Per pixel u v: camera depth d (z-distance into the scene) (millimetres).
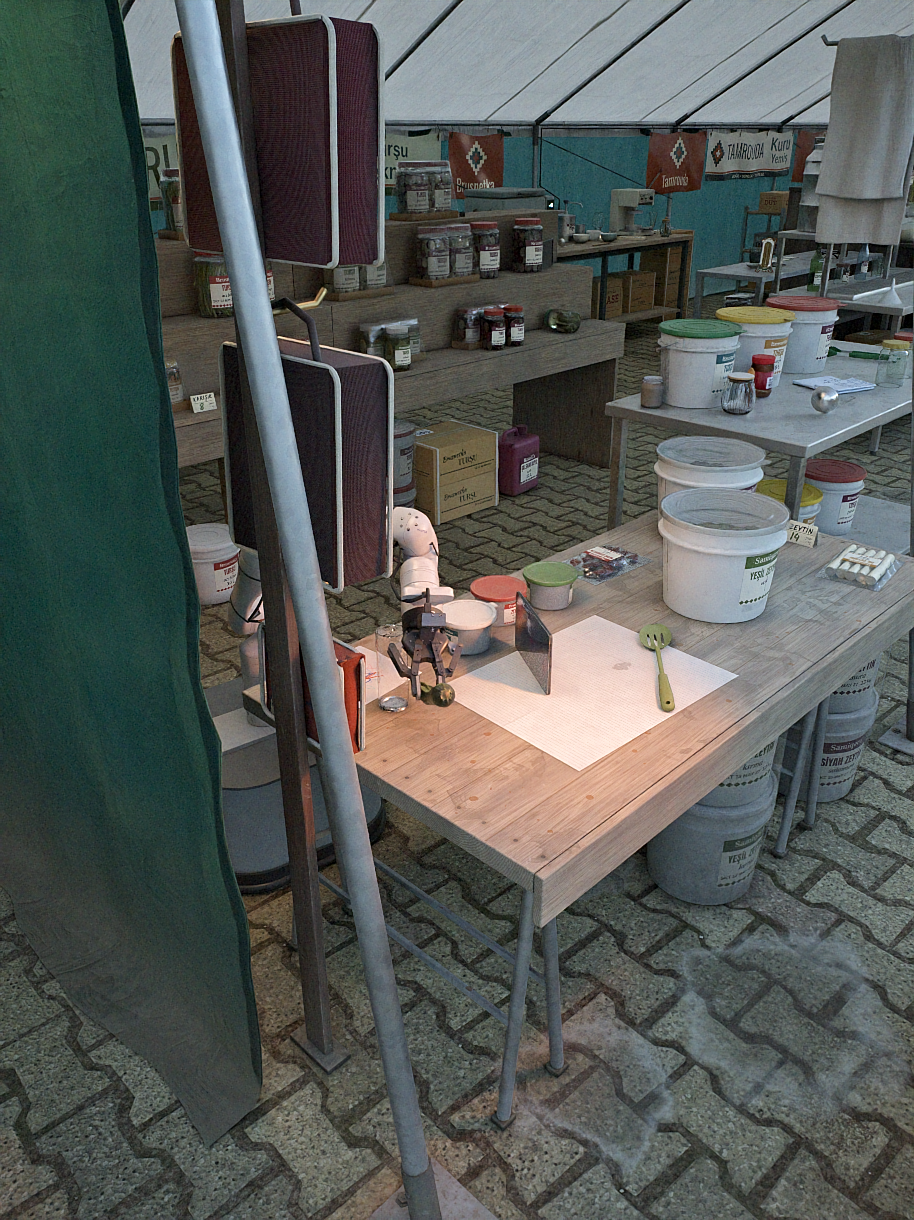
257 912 2221
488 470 4533
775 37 8038
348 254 1192
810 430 2865
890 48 2518
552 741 1728
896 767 2714
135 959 2052
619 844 1553
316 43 1097
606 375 4963
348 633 3468
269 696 1651
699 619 2149
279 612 1469
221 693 2511
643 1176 1656
